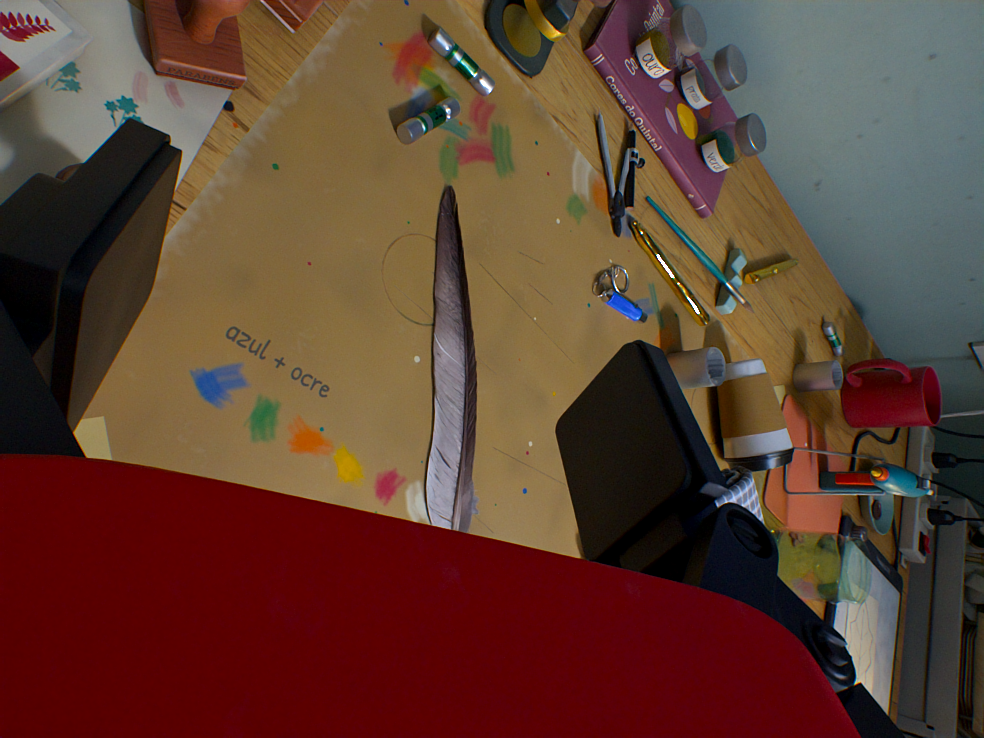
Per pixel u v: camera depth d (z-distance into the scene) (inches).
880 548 34.55
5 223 2.74
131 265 3.16
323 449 13.24
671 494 3.91
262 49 13.09
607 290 19.66
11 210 2.81
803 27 23.32
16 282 2.32
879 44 22.89
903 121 25.12
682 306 23.02
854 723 3.52
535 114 18.52
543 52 18.65
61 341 2.59
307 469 12.97
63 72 10.66
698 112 23.92
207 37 11.50
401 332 14.78
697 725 2.06
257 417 12.38
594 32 20.67
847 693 3.77
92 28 11.00
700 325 23.38
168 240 11.55
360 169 14.39
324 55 14.01
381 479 14.11
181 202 11.79
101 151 2.94
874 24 22.36
